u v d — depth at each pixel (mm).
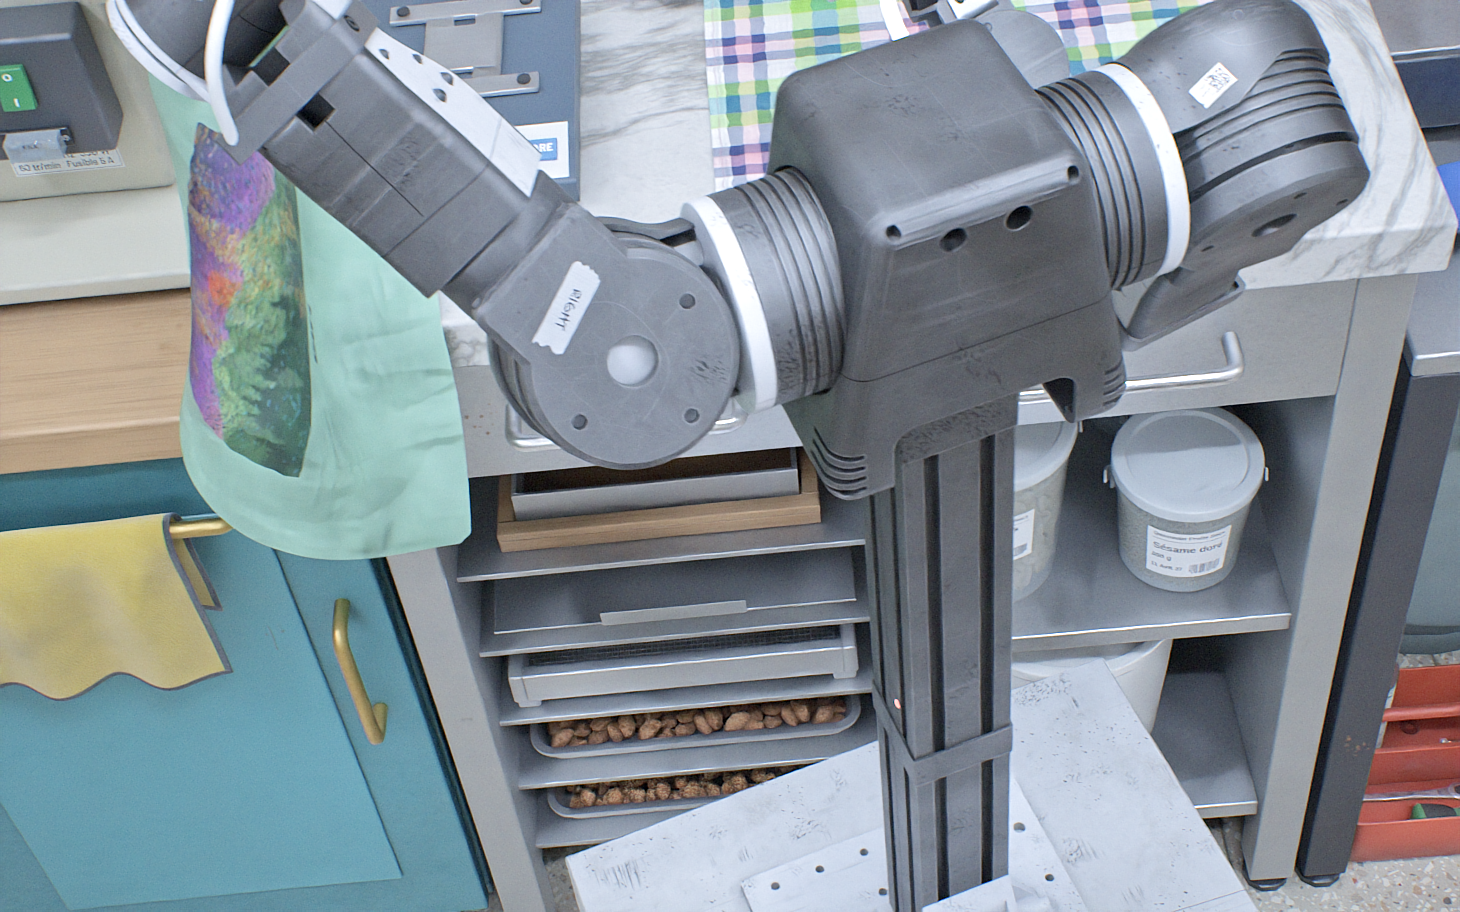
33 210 1548
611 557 1655
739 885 1528
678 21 1547
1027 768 1571
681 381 883
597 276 865
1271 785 1874
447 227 861
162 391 1454
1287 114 925
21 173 1534
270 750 1759
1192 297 1085
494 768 1801
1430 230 1337
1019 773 1568
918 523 1039
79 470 1498
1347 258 1352
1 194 1548
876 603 1158
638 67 1516
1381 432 1530
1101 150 911
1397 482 1573
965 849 1281
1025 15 1146
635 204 1417
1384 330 1452
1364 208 1349
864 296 875
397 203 856
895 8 1165
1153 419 1709
